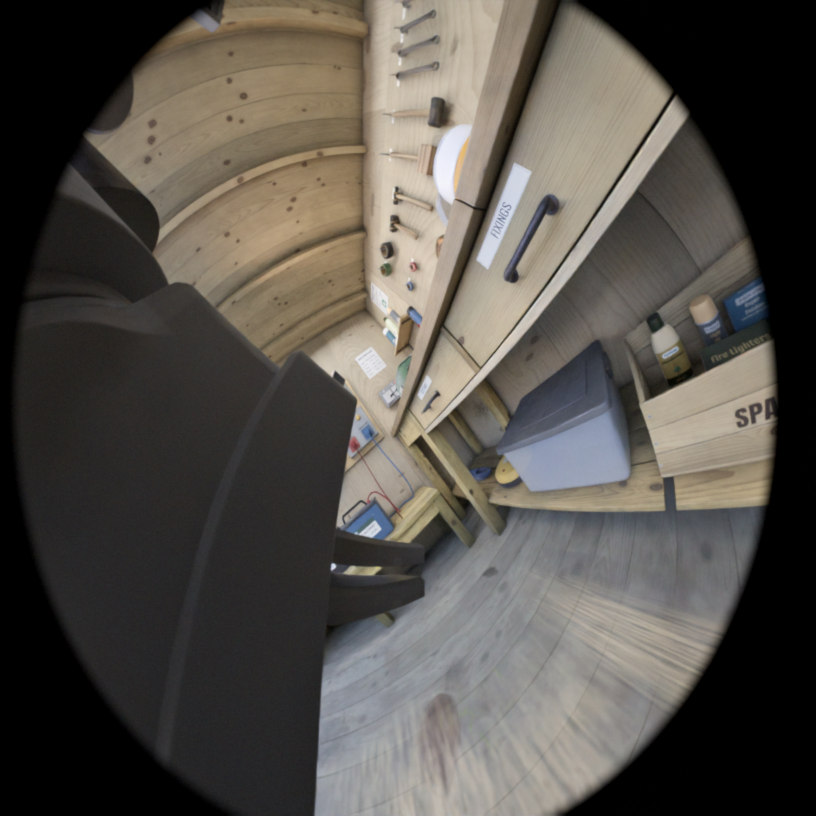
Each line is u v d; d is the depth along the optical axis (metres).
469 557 0.734
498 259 0.185
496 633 0.266
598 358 0.237
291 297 1.153
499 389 0.927
